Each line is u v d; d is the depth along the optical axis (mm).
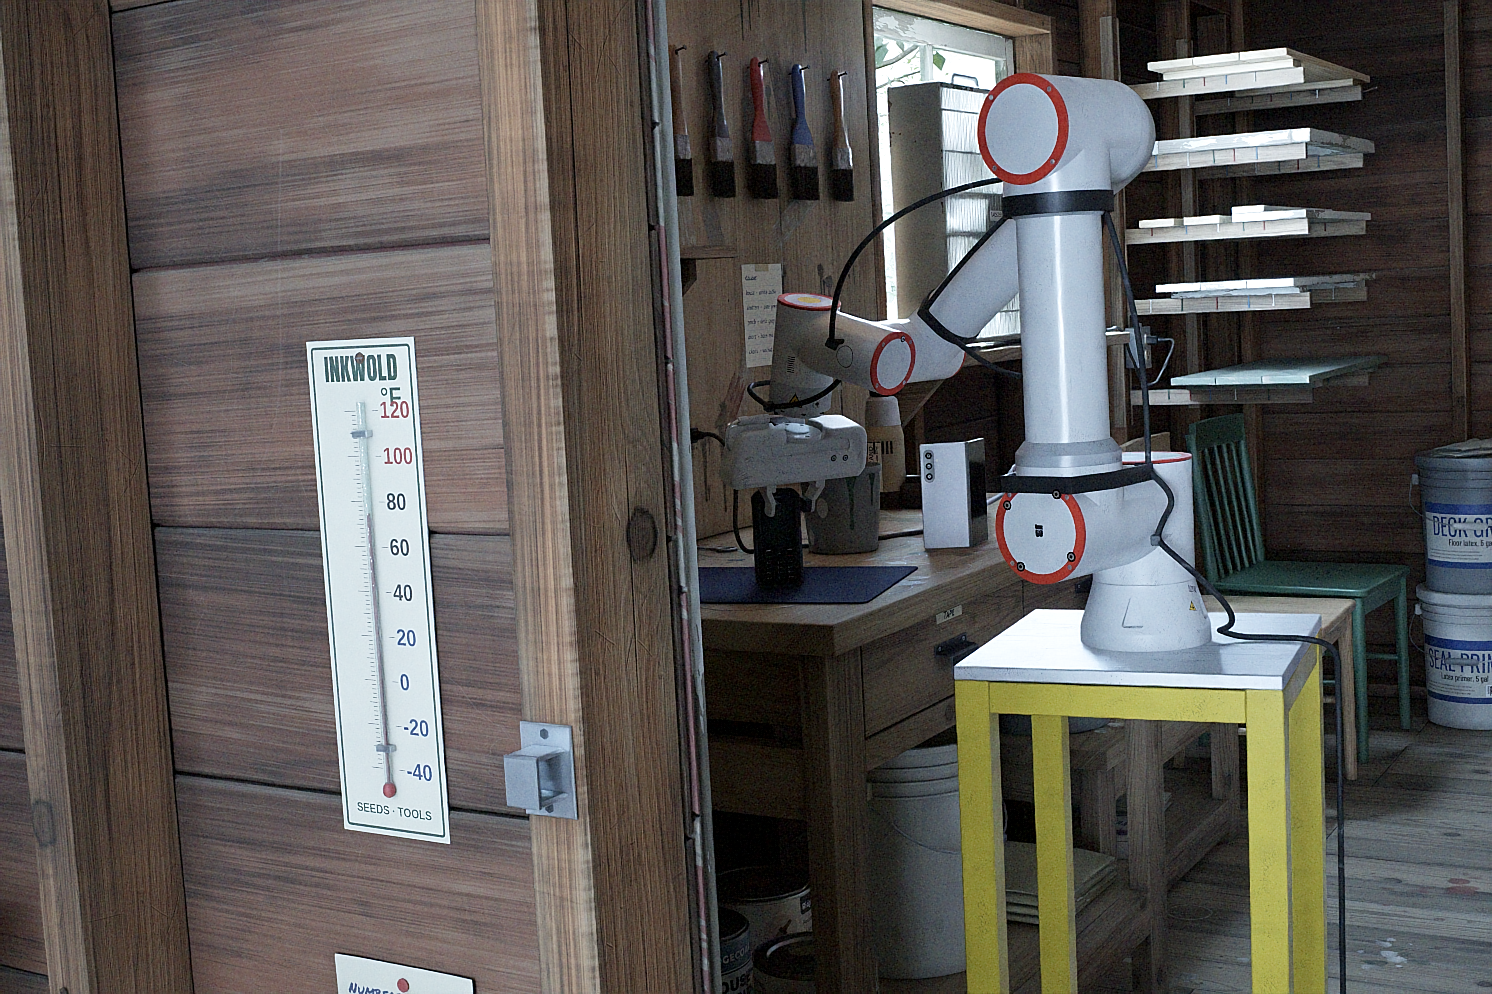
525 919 1062
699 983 1011
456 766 1079
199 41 1121
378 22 1046
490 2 892
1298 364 4846
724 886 2730
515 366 909
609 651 935
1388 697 5426
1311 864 2209
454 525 1058
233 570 1158
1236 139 4452
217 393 1146
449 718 1078
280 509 1129
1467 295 5232
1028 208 1932
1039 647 2106
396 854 1110
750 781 2275
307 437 1110
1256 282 4377
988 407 4152
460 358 1042
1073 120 1893
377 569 1091
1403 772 4617
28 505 1118
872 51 3463
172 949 1204
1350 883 3807
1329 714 5263
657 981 974
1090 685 1976
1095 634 2084
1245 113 5450
